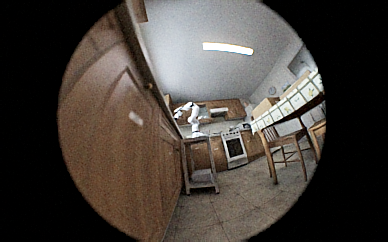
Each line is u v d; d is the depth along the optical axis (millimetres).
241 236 138
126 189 125
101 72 104
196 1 596
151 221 142
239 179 902
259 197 393
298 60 1244
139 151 226
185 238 189
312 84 193
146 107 321
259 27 854
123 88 183
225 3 595
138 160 209
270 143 674
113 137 136
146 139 287
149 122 343
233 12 714
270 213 196
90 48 63
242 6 584
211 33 1096
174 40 1163
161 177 338
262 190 463
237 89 2651
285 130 1625
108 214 53
